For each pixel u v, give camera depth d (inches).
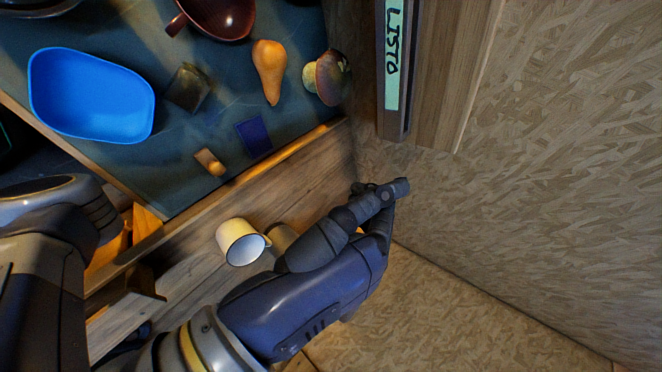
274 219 18.26
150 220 14.36
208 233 13.20
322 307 3.33
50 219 4.94
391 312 24.87
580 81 7.83
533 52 8.41
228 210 13.87
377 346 22.11
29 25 5.23
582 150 9.30
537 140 10.64
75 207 6.06
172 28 7.01
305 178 19.54
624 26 5.95
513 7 7.87
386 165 22.32
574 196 10.87
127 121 8.38
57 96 6.23
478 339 20.47
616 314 12.97
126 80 7.71
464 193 17.15
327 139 19.81
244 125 13.30
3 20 4.78
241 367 2.44
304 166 18.71
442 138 10.03
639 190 8.37
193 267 13.15
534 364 17.51
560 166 10.53
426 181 19.59
